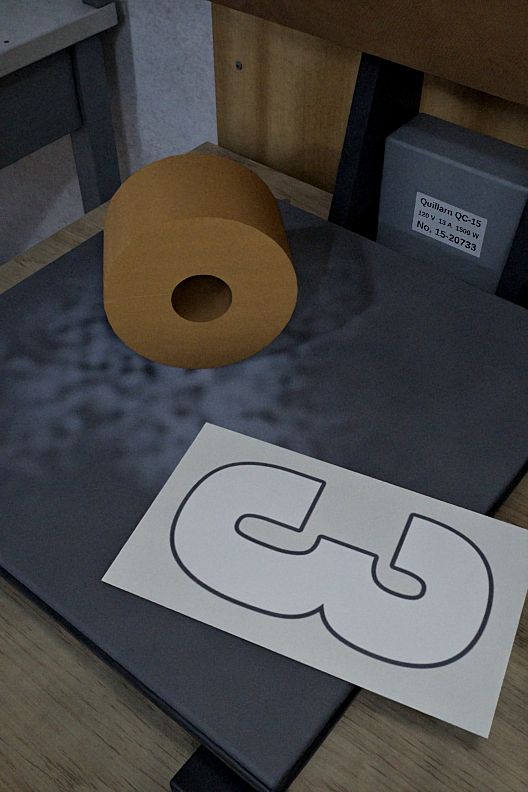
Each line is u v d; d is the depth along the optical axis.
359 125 0.726
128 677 0.435
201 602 0.452
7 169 1.537
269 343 0.566
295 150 1.024
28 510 0.496
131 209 0.518
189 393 0.561
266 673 0.426
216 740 0.405
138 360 0.583
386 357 0.584
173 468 0.517
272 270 0.523
